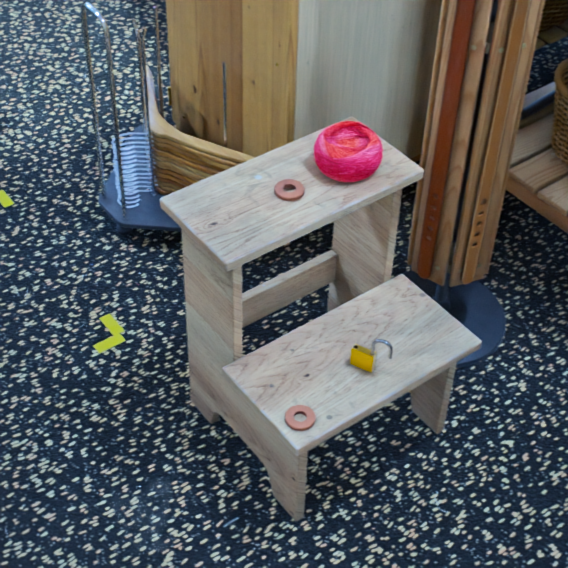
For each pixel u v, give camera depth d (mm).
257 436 1870
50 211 2477
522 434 2034
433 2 2233
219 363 1878
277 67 2121
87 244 2397
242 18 2155
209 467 1964
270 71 2149
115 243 2402
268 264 2362
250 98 2258
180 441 2006
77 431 2018
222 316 1784
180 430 2025
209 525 1875
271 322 2234
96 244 2398
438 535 1869
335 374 1801
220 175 1780
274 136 2239
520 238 2441
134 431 2021
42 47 2984
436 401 1982
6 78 2869
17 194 2519
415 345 1852
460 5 1689
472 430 2038
